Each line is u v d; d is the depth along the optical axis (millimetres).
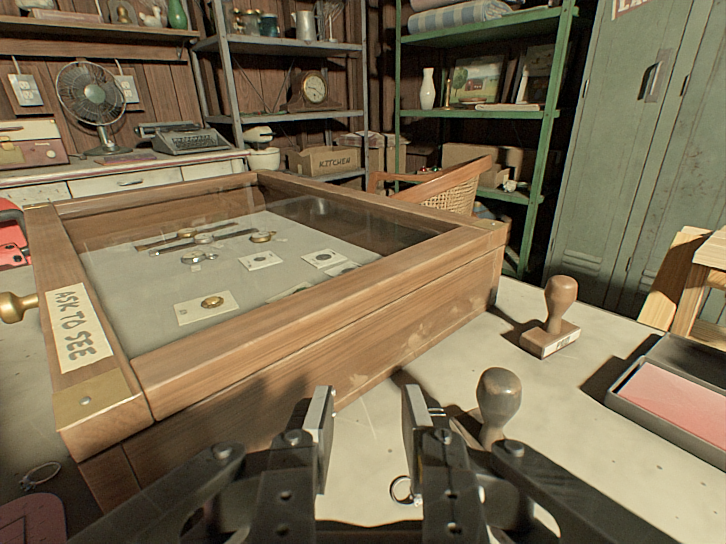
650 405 277
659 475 241
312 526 68
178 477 90
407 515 223
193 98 2197
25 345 395
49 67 1758
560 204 1612
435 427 121
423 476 82
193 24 2053
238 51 2115
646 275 1438
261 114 2128
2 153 1350
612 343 368
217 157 1673
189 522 196
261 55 2377
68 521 226
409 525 77
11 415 305
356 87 2930
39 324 432
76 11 1758
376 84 2894
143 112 2056
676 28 1174
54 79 1782
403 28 2582
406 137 2641
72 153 1909
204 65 2108
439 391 315
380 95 2932
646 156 1333
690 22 1148
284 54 2321
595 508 78
